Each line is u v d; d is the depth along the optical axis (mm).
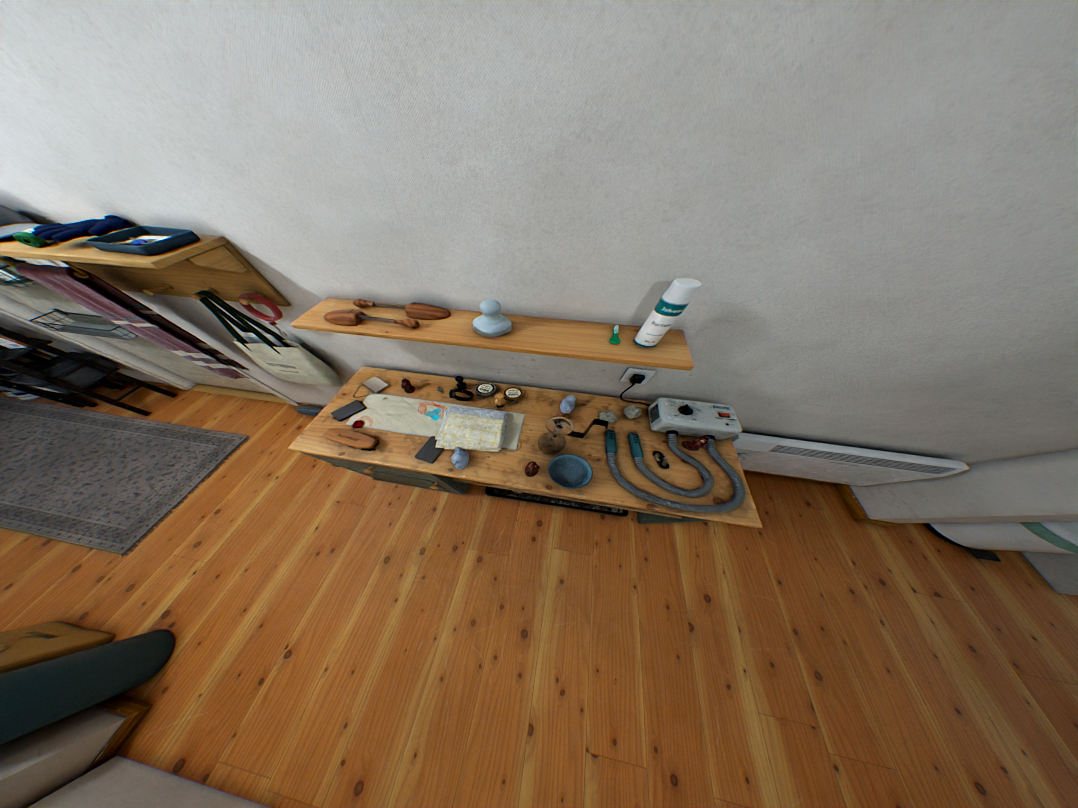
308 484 1454
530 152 400
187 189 544
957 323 529
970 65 277
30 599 1125
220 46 354
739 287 537
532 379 998
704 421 791
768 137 346
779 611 1092
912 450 1005
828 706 922
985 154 329
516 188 445
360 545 1256
